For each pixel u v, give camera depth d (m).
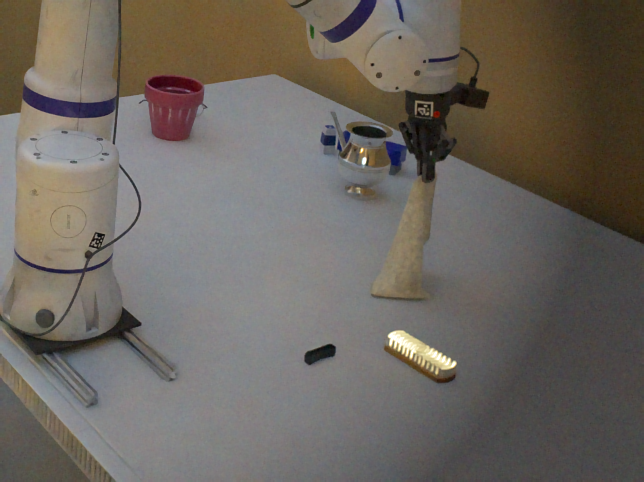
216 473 1.454
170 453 1.487
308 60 3.132
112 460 1.470
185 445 1.505
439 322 1.861
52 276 1.666
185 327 1.794
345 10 1.617
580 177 2.415
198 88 2.597
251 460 1.484
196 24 3.576
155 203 2.239
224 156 2.501
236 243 2.092
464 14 2.630
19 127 1.835
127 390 1.618
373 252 2.092
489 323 1.868
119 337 1.746
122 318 1.758
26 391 1.643
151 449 1.493
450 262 2.073
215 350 1.735
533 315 1.903
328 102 2.901
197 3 3.556
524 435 1.575
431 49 1.803
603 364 1.768
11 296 1.728
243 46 3.380
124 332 1.731
